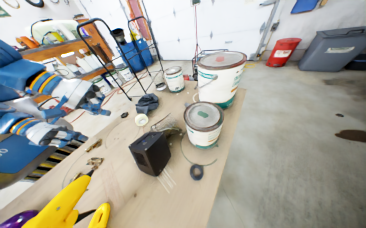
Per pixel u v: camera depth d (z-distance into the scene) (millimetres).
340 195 598
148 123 423
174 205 217
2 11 3507
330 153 749
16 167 384
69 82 224
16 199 304
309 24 1460
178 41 2842
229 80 288
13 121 273
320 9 1335
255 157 834
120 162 320
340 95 1083
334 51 1239
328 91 1154
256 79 1620
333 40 1187
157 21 2805
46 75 206
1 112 268
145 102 469
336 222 536
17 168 386
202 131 207
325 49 1266
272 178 718
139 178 272
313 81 1318
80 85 232
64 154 555
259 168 775
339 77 1272
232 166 823
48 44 1883
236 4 1710
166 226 197
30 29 1690
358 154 712
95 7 3989
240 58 285
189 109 263
